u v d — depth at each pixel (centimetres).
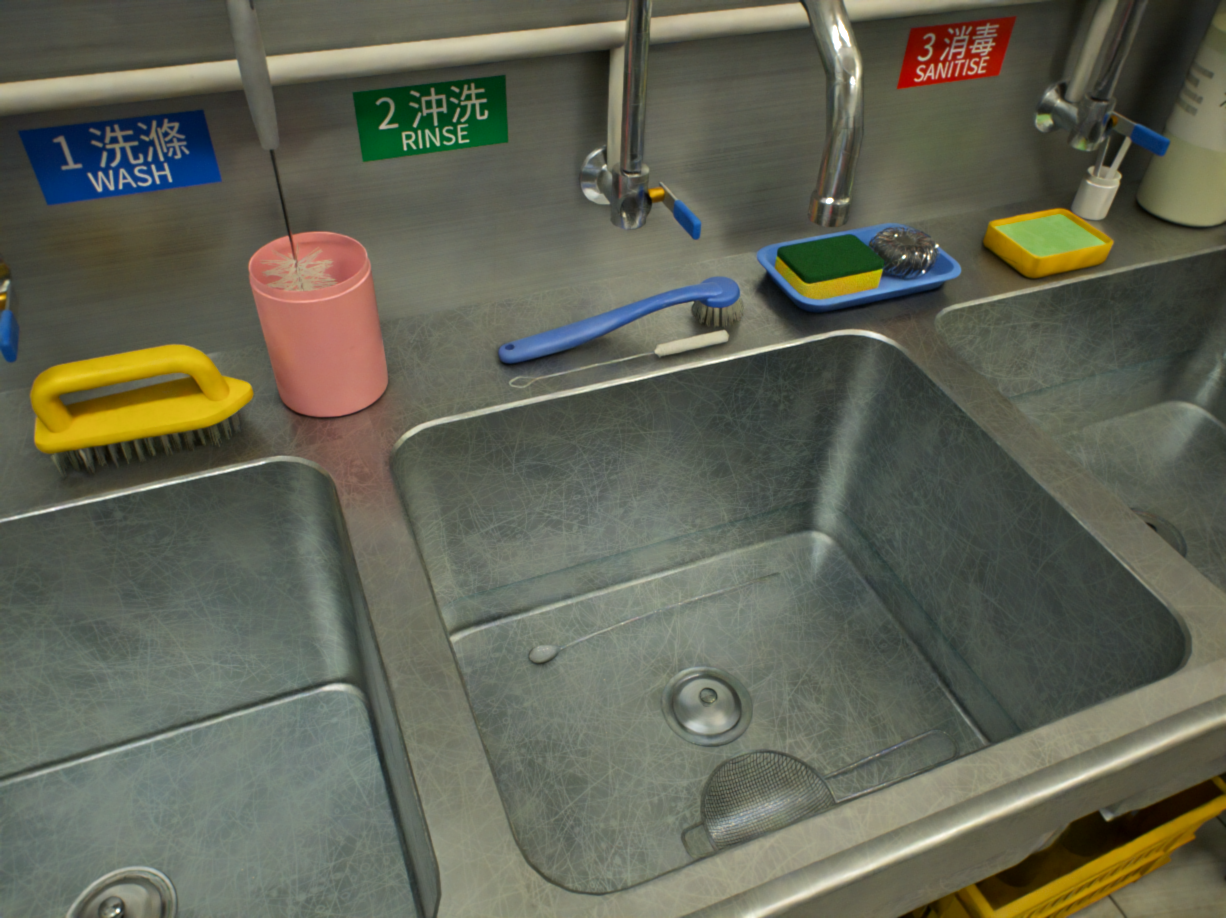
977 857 60.2
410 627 65.7
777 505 107.3
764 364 92.6
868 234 104.8
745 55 88.8
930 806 57.2
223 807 87.3
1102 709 62.6
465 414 82.8
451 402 83.8
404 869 83.6
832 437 102.8
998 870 84.5
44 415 72.4
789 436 100.7
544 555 97.7
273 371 81.7
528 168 87.9
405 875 83.2
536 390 85.4
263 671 92.7
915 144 103.4
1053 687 82.4
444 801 56.4
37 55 67.8
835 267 95.8
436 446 83.5
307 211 82.6
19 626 78.6
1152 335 114.6
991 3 91.9
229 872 82.9
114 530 76.4
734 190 98.3
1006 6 96.3
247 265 83.7
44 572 76.3
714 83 89.5
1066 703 81.3
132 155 74.3
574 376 87.1
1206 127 104.9
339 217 84.1
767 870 54.0
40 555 75.2
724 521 105.5
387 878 83.0
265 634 89.7
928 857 56.1
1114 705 62.9
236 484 78.1
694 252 101.5
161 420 75.3
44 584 77.0
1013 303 101.1
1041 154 111.6
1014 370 108.5
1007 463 82.0
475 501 89.4
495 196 88.5
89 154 73.1
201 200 78.6
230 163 77.6
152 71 69.2
